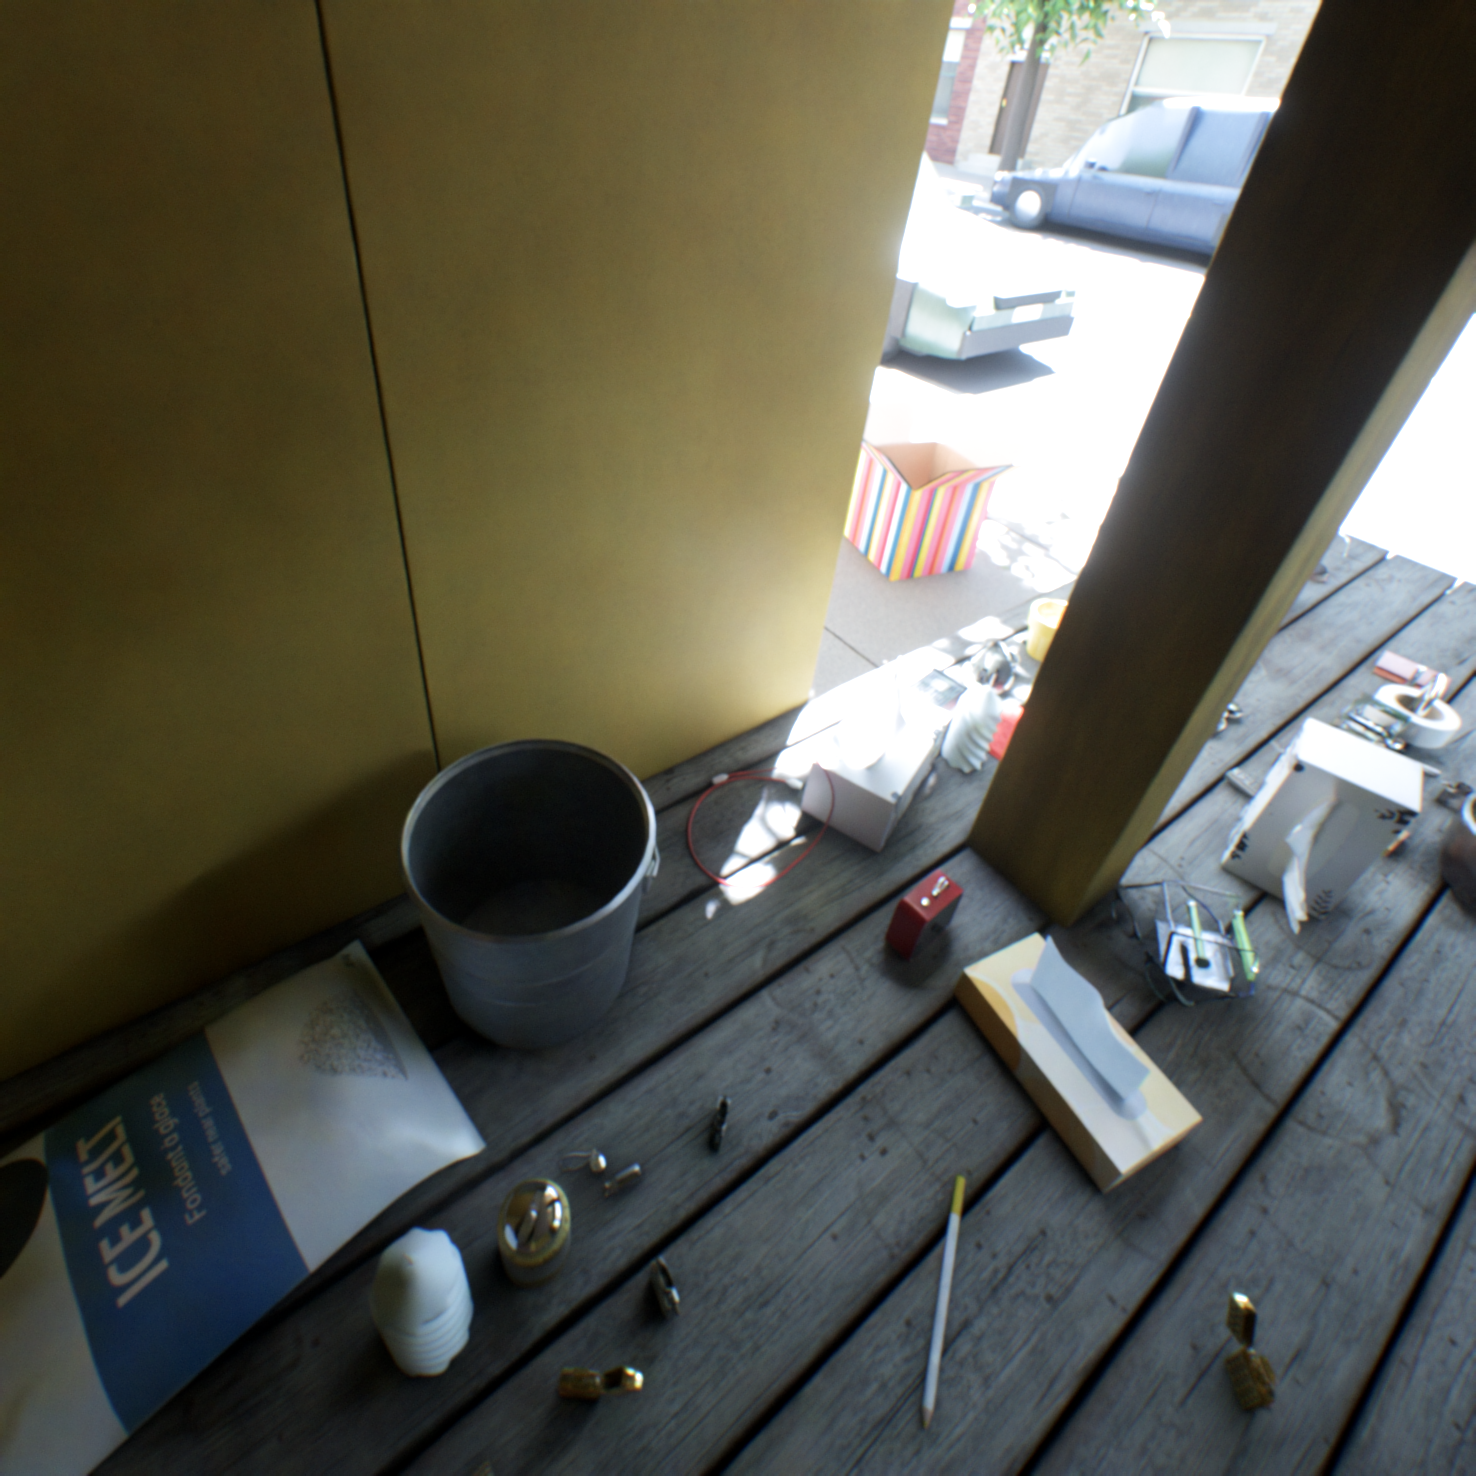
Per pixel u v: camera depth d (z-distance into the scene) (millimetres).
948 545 3199
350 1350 674
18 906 743
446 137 625
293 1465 618
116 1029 874
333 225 611
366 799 925
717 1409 660
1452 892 1154
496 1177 784
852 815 1139
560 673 1006
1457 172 566
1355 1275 766
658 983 959
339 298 639
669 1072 876
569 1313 705
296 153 574
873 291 985
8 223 506
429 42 587
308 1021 806
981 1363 695
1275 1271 764
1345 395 654
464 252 677
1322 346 658
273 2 526
